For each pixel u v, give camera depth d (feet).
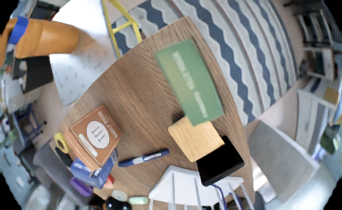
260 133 3.097
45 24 0.292
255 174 4.521
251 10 2.212
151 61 0.565
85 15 0.659
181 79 0.278
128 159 0.765
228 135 0.705
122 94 0.620
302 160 1.182
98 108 0.576
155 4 2.323
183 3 2.314
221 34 2.581
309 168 0.849
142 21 2.489
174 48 0.256
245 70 2.874
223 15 2.383
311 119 2.292
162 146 0.728
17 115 1.910
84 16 0.662
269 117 3.382
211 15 2.408
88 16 0.668
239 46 2.661
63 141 0.694
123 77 0.590
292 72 2.761
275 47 2.546
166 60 0.264
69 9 0.592
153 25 2.536
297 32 2.129
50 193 5.036
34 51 0.307
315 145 2.012
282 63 2.700
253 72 2.879
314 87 2.249
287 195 1.057
